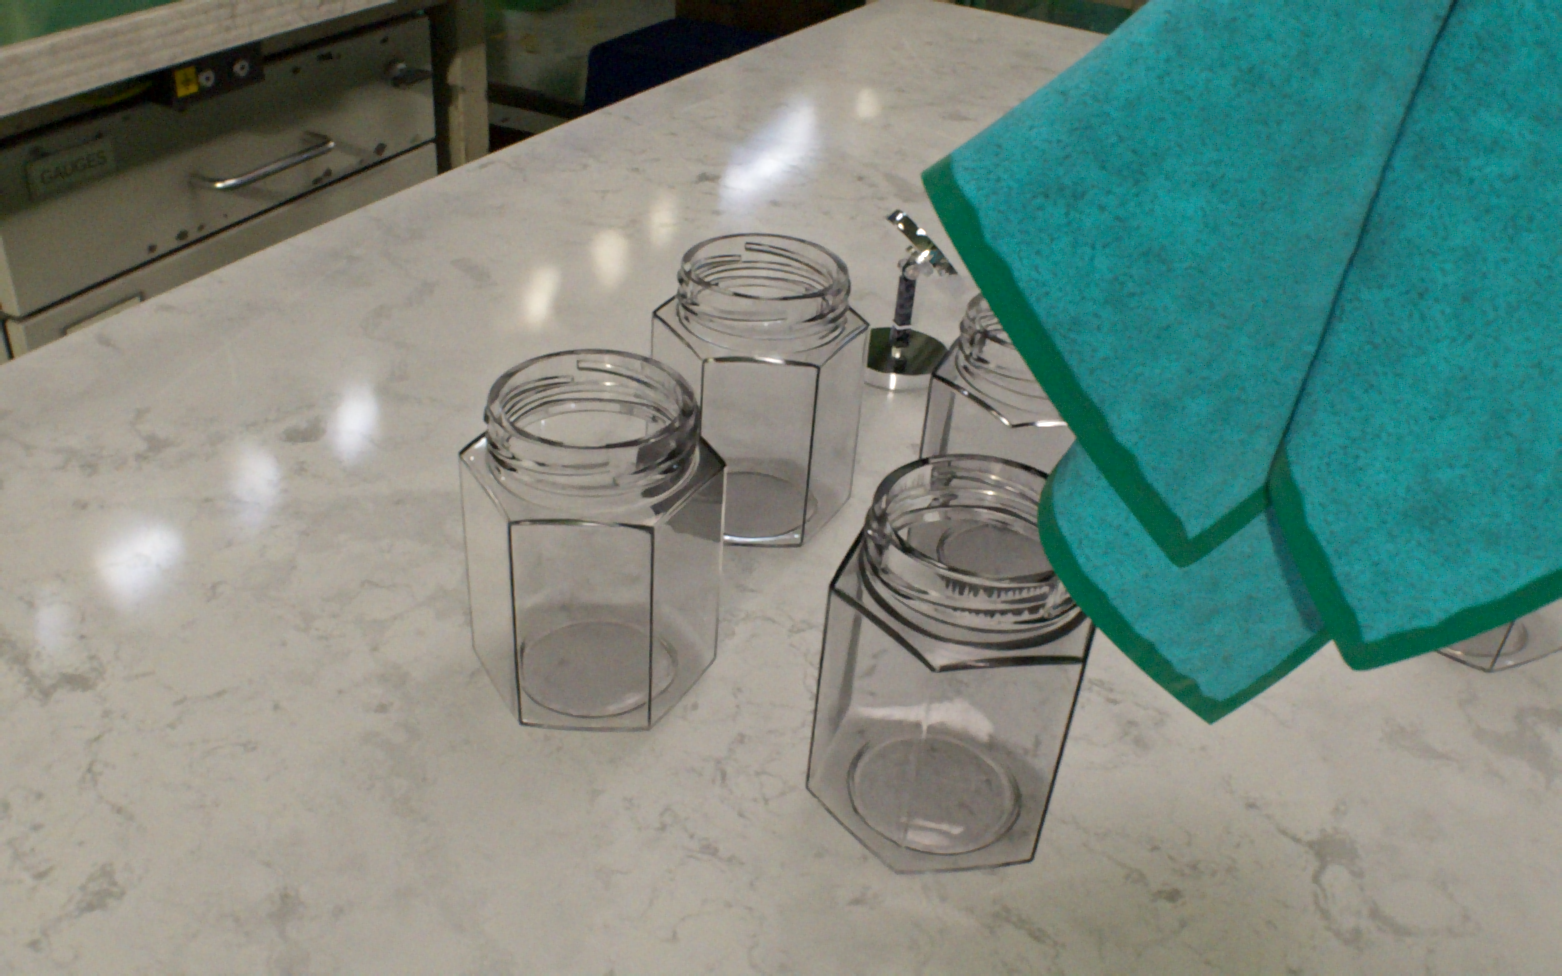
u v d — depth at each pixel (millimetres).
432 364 589
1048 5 4651
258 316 618
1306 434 256
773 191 806
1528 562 242
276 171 890
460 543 475
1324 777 401
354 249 692
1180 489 268
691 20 2046
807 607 458
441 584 454
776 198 796
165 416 535
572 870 352
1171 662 303
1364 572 257
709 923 340
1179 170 232
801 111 954
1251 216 236
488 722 398
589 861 355
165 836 349
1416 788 398
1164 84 229
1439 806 392
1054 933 344
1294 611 301
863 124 938
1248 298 245
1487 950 344
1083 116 236
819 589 467
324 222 998
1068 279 242
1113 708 423
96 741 376
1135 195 234
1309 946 344
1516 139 218
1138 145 232
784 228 756
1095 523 281
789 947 335
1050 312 244
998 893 355
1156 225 236
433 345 604
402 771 378
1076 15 4546
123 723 384
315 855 348
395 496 498
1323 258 245
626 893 346
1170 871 365
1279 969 337
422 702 403
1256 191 234
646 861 356
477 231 722
